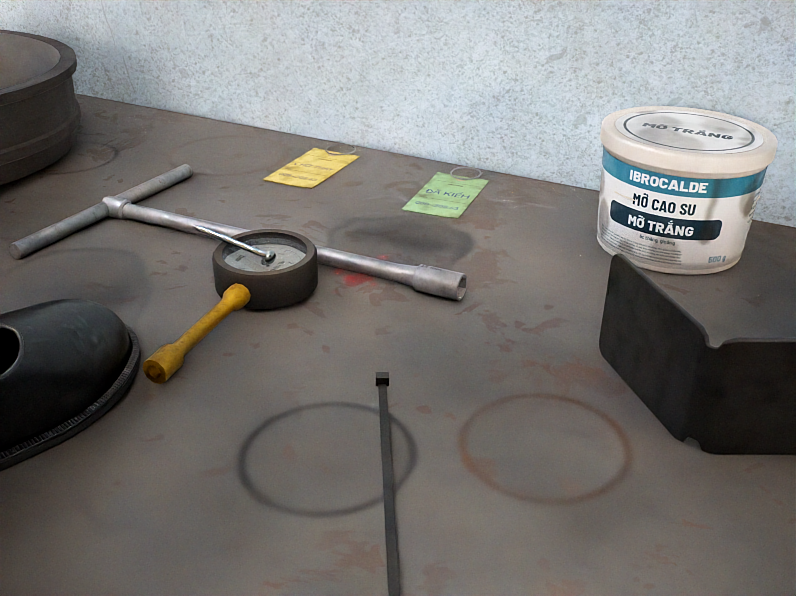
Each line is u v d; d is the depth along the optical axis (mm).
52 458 415
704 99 688
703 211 580
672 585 357
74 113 769
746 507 399
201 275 585
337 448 428
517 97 753
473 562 365
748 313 561
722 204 580
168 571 356
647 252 604
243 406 456
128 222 657
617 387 482
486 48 747
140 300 552
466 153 794
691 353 420
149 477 406
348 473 412
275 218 671
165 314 538
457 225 670
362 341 517
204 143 820
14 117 684
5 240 623
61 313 448
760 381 413
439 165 786
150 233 641
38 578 350
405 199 713
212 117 901
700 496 405
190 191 714
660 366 448
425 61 776
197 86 893
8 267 587
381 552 368
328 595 347
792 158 678
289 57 834
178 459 417
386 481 405
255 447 427
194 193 711
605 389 480
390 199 712
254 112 876
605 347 503
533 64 735
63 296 554
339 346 511
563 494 404
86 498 392
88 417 434
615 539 379
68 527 376
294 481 406
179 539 371
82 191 708
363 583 353
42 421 417
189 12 862
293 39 824
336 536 376
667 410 446
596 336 530
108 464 413
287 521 383
